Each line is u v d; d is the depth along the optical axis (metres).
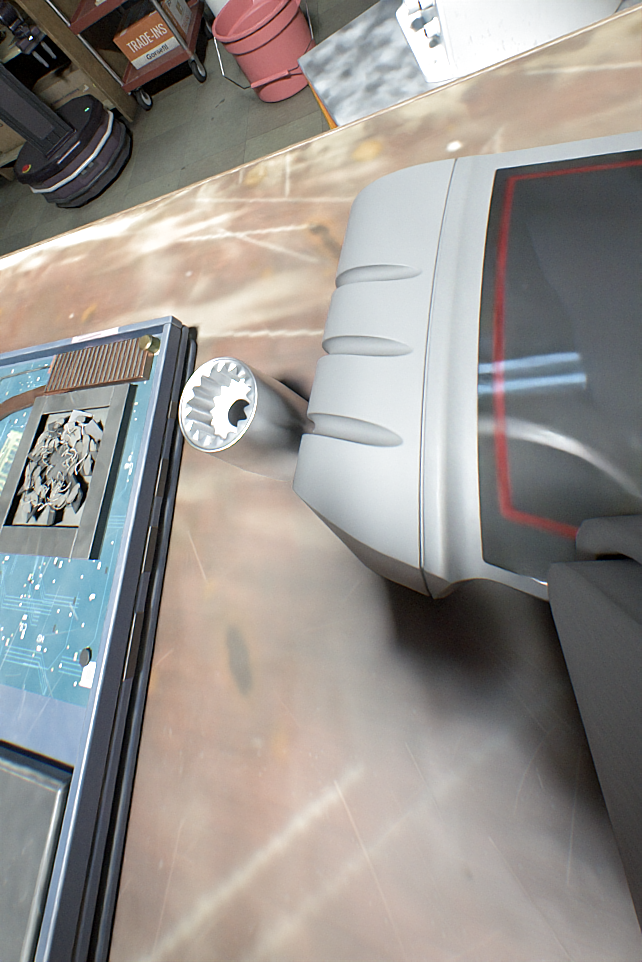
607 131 0.159
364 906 0.100
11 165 2.698
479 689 0.106
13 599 0.167
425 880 0.098
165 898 0.117
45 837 0.119
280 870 0.109
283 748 0.118
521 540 0.087
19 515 0.186
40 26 1.860
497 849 0.095
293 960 0.102
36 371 0.235
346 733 0.114
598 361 0.095
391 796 0.105
